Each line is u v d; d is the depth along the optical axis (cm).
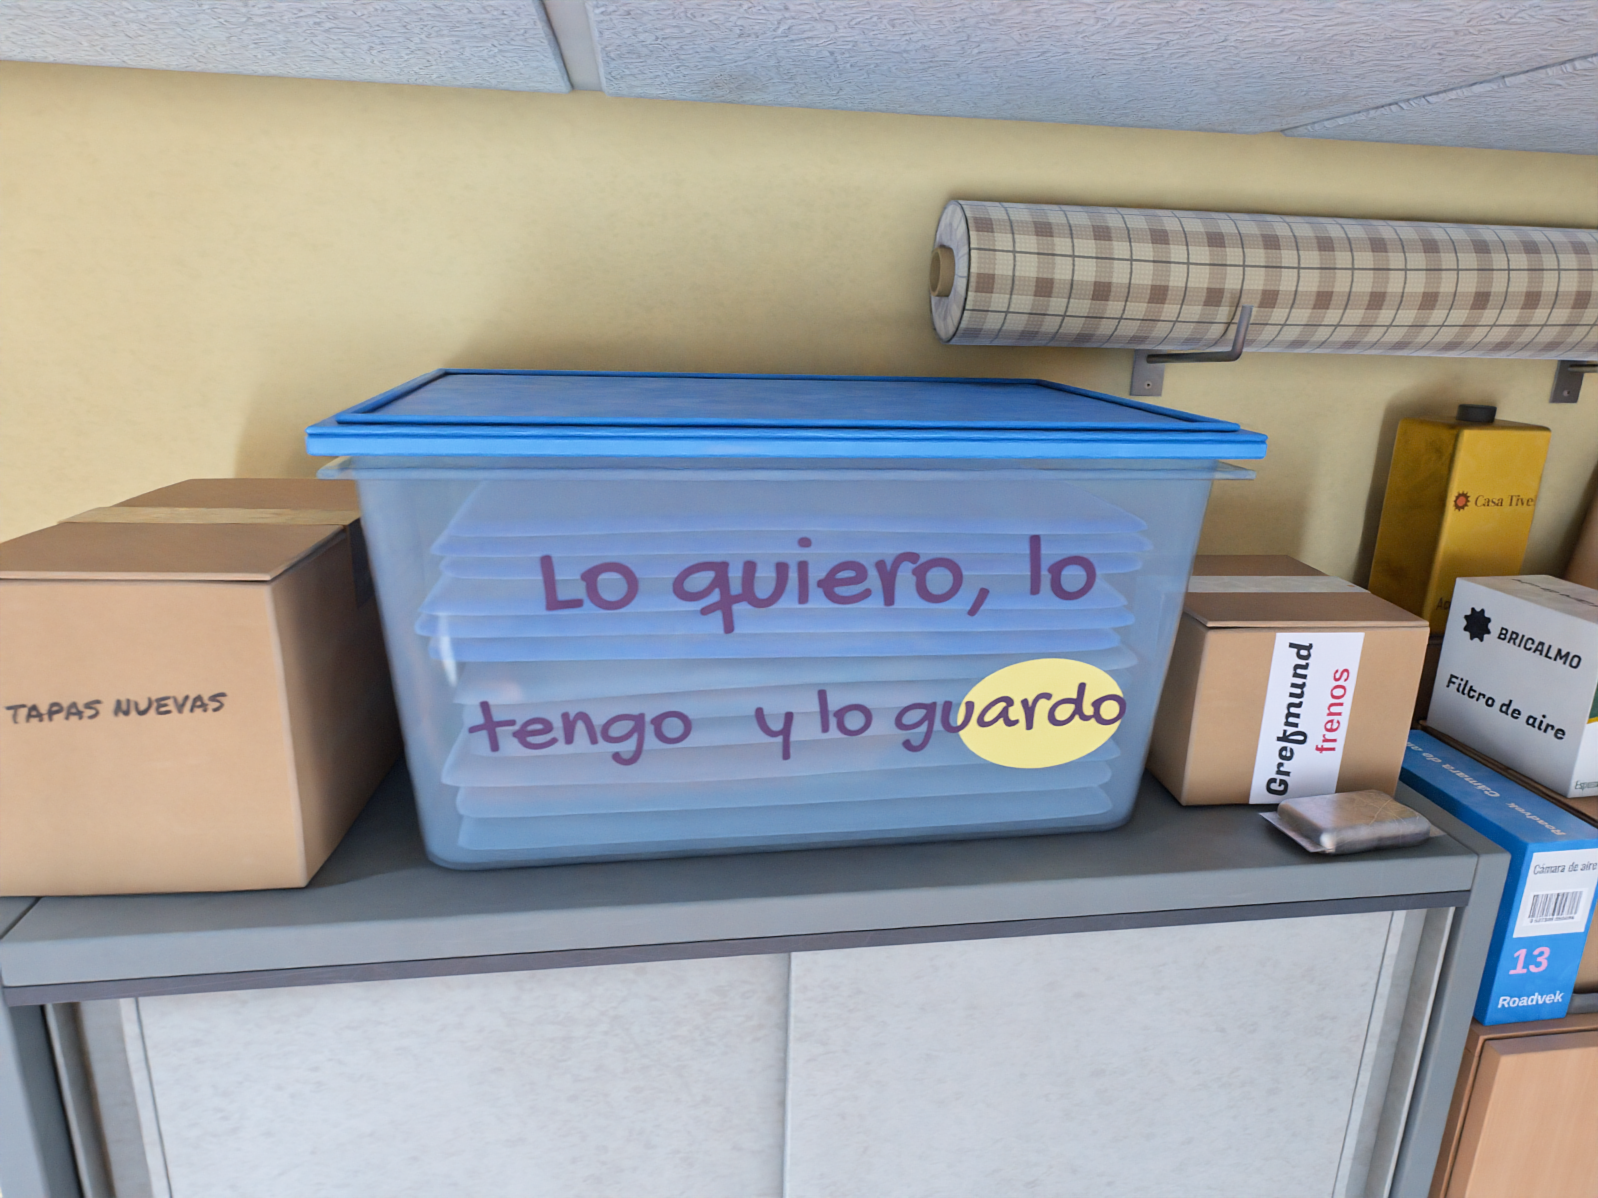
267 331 88.7
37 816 60.9
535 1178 70.9
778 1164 73.8
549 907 63.3
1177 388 102.8
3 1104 60.9
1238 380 103.5
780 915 65.4
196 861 62.6
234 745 60.8
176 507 73.9
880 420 61.2
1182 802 78.2
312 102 84.5
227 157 84.6
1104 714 70.4
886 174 92.9
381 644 77.3
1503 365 107.6
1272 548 109.4
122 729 59.9
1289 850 72.7
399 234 88.2
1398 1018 79.7
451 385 76.7
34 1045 61.9
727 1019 69.7
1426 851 73.2
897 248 94.8
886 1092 71.1
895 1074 70.8
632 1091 70.2
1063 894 68.3
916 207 94.1
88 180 83.6
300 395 90.5
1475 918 74.4
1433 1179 84.1
